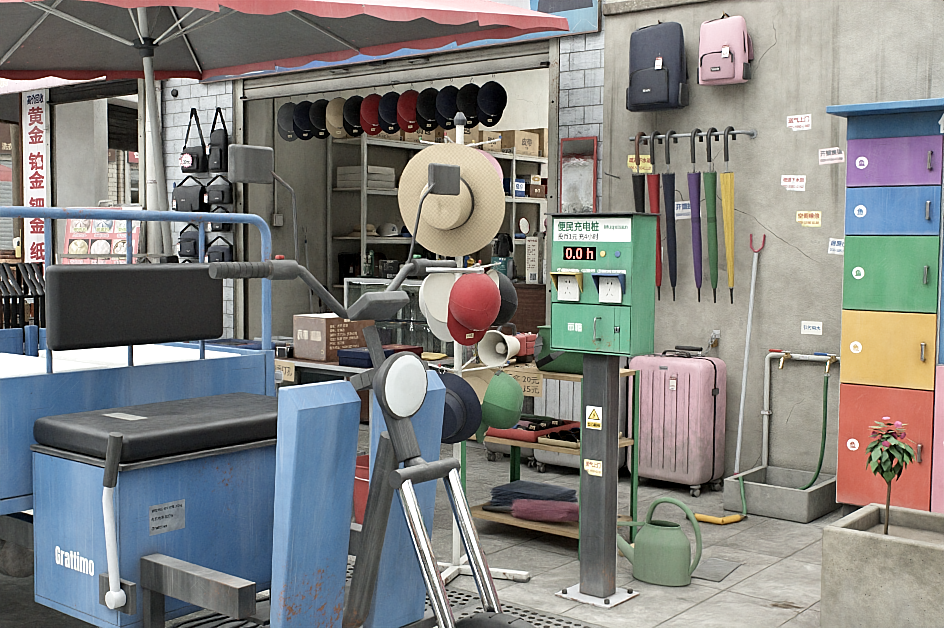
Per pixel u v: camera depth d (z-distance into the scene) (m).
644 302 3.641
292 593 2.334
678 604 3.715
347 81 7.088
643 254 3.621
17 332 4.233
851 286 4.594
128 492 2.533
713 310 5.516
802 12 5.165
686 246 5.594
